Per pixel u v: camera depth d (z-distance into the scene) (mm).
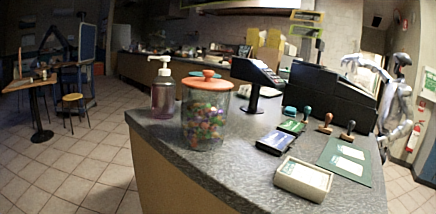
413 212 877
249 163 357
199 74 535
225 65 2444
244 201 263
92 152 1596
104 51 5344
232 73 676
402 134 613
